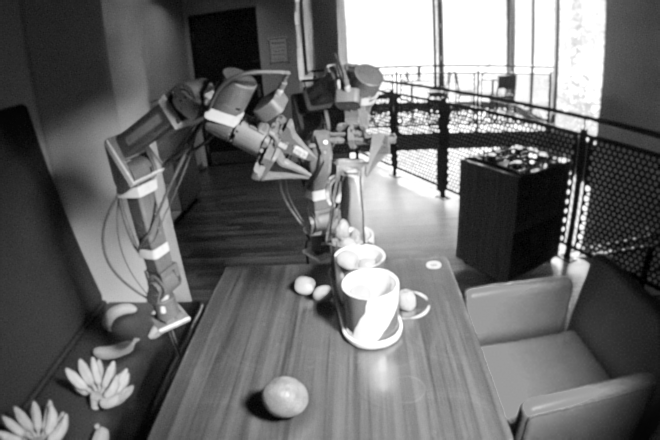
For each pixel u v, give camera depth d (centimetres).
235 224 419.4
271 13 497.8
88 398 118.7
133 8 162.7
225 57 555.1
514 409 94.7
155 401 120.7
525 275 304.9
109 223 175.1
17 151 129.6
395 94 477.0
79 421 109.7
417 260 123.4
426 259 123.6
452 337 91.8
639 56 433.8
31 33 140.1
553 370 105.1
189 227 419.5
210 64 558.4
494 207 279.8
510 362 109.7
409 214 417.2
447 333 93.2
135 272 185.1
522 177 258.2
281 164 72.7
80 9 137.9
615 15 468.0
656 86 410.6
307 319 101.1
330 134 84.8
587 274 117.0
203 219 436.0
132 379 127.9
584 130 277.4
